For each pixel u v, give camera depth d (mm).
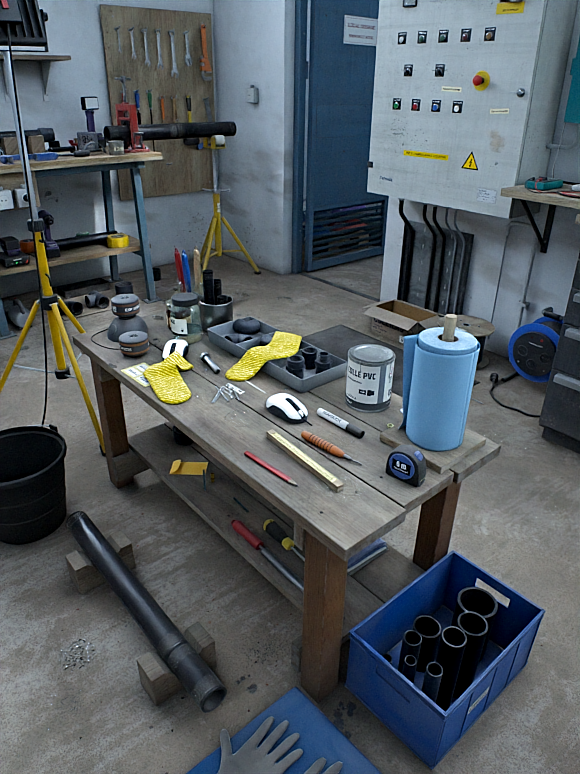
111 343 1653
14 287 3565
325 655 1160
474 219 2748
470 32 2221
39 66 3200
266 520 1489
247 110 3783
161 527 1717
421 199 2639
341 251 4245
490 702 1214
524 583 1533
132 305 1642
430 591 1371
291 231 3920
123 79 3070
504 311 2770
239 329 1693
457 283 2911
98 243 3423
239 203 4151
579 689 1252
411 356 1159
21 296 3559
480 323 2751
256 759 1073
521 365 2485
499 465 2020
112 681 1263
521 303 2643
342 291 3705
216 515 1547
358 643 1165
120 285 3479
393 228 3143
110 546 1493
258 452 1174
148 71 3588
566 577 1552
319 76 3502
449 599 1437
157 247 4126
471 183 2420
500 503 1834
